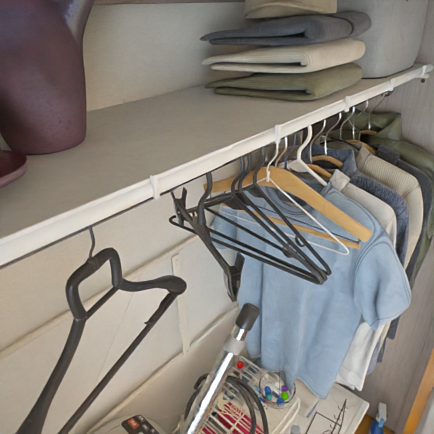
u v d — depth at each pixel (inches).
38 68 15.94
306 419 53.75
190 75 36.14
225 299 54.19
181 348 49.40
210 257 48.08
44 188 14.52
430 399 53.54
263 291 42.05
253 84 28.12
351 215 31.35
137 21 30.13
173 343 47.67
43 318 31.95
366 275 32.13
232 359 26.05
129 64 30.77
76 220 12.83
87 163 16.89
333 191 31.97
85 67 28.05
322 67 25.47
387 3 30.32
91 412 40.03
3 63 15.42
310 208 33.35
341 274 34.59
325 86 25.58
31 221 12.09
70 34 16.84
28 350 31.79
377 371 63.29
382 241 30.48
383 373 62.53
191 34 34.70
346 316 36.76
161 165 16.14
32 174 15.99
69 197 13.63
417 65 39.85
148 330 26.15
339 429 52.03
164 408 50.71
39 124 17.20
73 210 12.77
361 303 33.31
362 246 31.37
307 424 53.09
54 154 18.35
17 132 17.34
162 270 41.75
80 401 38.29
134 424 38.25
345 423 52.94
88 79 28.51
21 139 17.59
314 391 44.72
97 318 36.60
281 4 24.14
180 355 47.75
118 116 25.48
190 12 33.85
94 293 35.36
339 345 38.51
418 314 53.63
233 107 26.10
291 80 26.05
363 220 30.89
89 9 16.88
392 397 63.22
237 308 55.22
